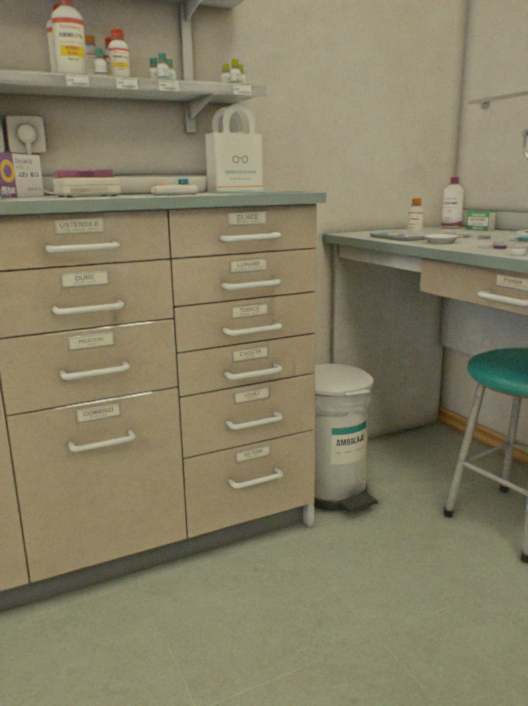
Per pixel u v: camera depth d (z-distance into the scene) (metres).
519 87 1.813
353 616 1.299
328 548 1.540
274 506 1.541
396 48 1.868
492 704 1.077
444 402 2.308
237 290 1.344
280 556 1.511
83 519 1.314
